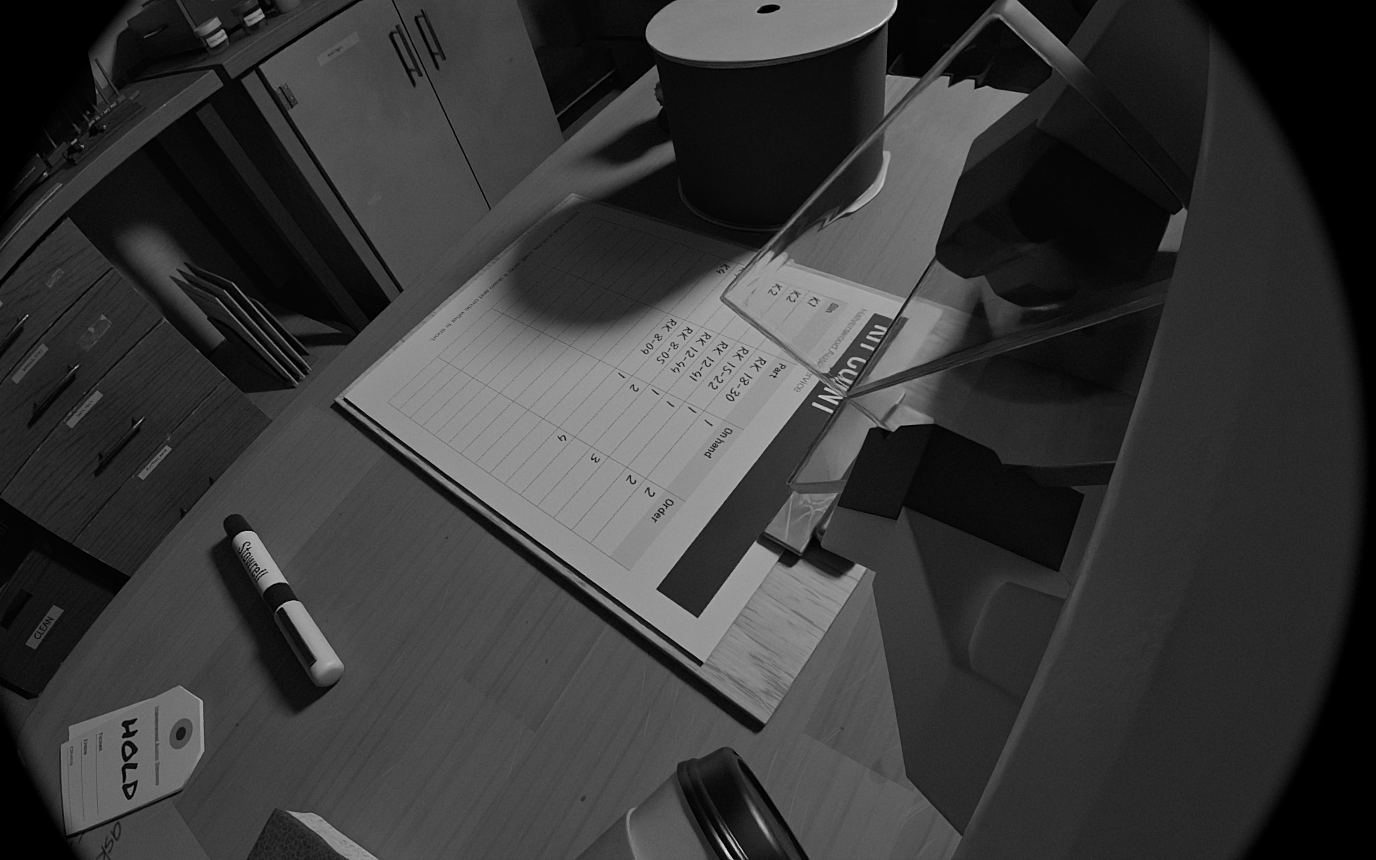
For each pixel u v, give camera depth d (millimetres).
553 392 335
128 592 326
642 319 354
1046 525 55
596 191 450
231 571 318
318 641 269
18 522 1175
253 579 295
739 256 367
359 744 250
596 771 227
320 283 1458
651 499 284
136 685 289
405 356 380
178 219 1613
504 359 359
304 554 314
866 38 301
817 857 196
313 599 297
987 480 55
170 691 279
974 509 55
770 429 292
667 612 251
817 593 245
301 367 1614
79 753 268
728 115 327
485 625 270
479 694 253
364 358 396
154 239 1578
